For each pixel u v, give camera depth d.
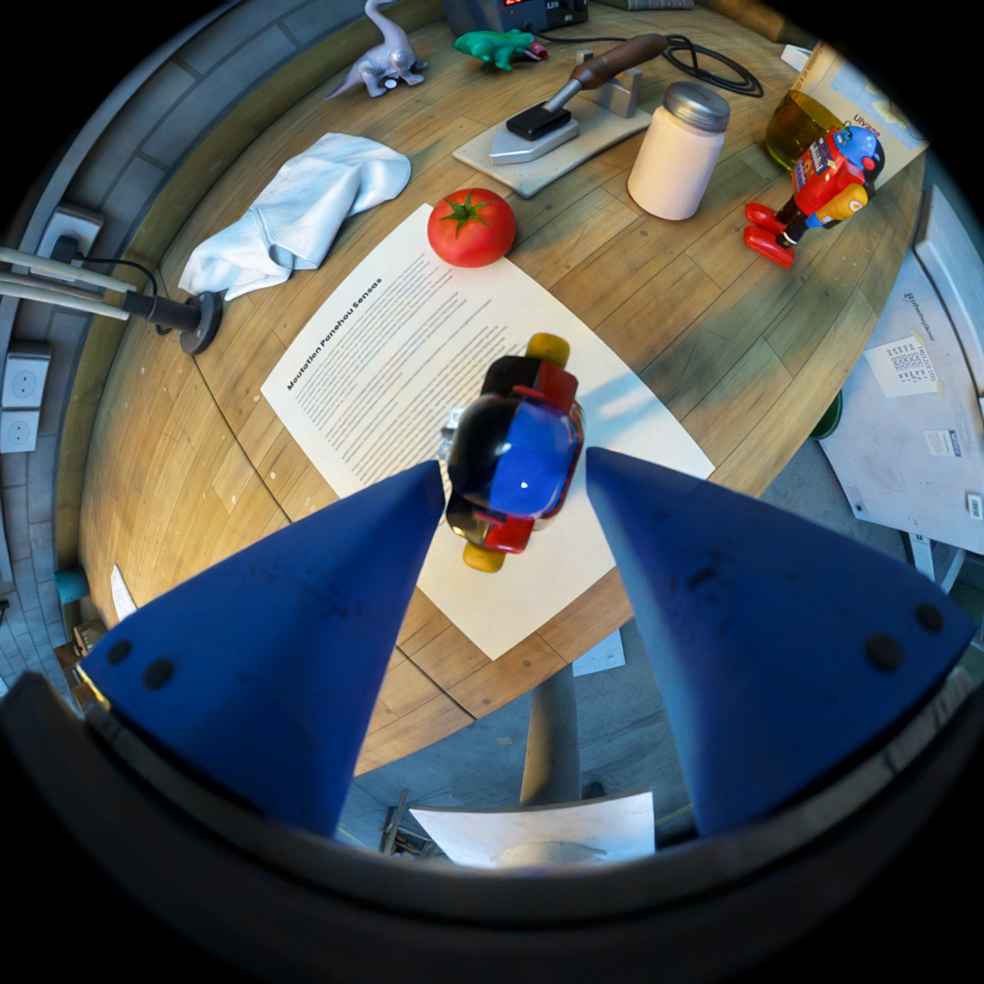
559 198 0.196
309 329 0.235
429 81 0.193
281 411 0.246
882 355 0.419
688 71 0.139
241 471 0.260
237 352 0.251
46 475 0.262
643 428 0.205
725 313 0.187
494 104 0.190
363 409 0.233
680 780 1.134
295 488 0.250
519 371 0.094
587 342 0.206
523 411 0.074
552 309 0.207
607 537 0.079
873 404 0.538
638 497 0.058
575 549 0.220
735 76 0.126
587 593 0.222
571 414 0.098
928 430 0.362
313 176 0.220
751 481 0.196
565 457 0.077
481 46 0.135
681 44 0.124
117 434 0.308
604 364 0.205
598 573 0.219
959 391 0.215
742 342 0.187
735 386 0.192
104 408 0.317
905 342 0.325
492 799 1.297
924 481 0.435
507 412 0.073
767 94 0.122
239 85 0.133
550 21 0.137
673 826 1.166
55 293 0.073
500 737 1.240
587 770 1.198
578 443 0.094
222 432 0.261
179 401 0.271
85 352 0.240
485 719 1.240
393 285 0.221
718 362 0.193
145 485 0.297
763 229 0.160
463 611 0.236
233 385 0.254
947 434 0.296
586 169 0.189
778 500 0.980
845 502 0.918
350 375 0.233
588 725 1.173
